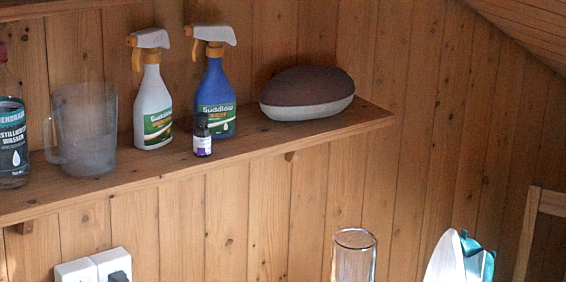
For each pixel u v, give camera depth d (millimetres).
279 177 2071
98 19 1670
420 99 2254
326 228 2220
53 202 1507
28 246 1753
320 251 2237
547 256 2851
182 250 1981
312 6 1951
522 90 2480
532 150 2605
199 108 1730
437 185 2412
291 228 2150
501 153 2524
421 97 2254
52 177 1590
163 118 1700
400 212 2362
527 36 2241
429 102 2278
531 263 2811
